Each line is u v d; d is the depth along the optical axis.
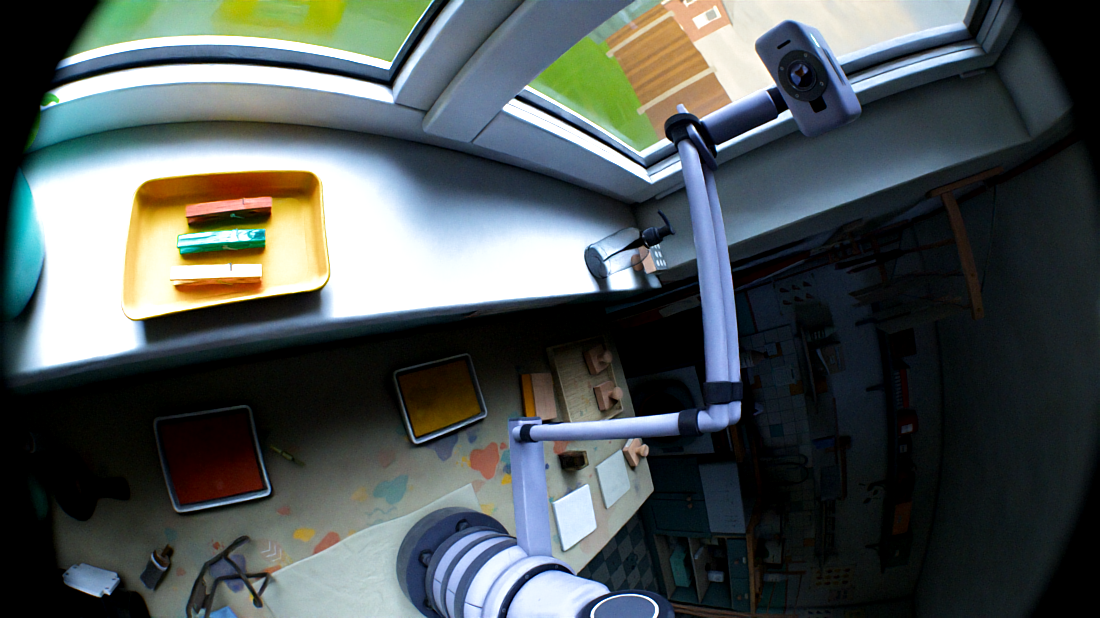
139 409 0.166
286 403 0.336
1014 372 0.403
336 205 0.239
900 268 1.341
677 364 1.932
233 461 0.250
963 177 0.324
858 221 0.629
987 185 0.350
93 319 0.063
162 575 0.108
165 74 0.073
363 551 0.344
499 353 0.636
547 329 0.756
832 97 0.142
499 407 0.601
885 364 1.404
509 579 0.286
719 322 0.229
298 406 0.348
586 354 0.811
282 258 0.194
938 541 0.899
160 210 0.112
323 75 0.193
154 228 0.109
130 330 0.092
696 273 0.907
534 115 0.334
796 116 0.177
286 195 0.200
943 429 1.131
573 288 0.465
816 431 1.819
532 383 0.656
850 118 0.147
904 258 1.312
